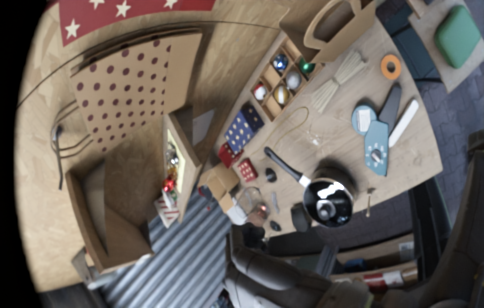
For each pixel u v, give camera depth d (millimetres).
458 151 810
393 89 328
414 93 323
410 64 832
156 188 599
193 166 318
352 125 426
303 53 273
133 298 541
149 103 218
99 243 131
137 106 192
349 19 333
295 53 450
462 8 163
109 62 90
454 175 890
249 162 767
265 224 965
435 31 313
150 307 614
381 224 1527
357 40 349
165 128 343
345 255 1821
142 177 419
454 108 733
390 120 363
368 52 349
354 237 1806
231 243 119
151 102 222
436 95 801
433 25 307
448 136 839
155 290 699
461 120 718
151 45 140
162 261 841
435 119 872
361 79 392
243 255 104
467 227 57
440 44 294
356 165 509
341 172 503
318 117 510
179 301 793
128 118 187
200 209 1220
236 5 241
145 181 457
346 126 474
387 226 1494
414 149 380
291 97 524
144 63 150
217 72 394
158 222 928
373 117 383
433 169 360
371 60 354
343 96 440
